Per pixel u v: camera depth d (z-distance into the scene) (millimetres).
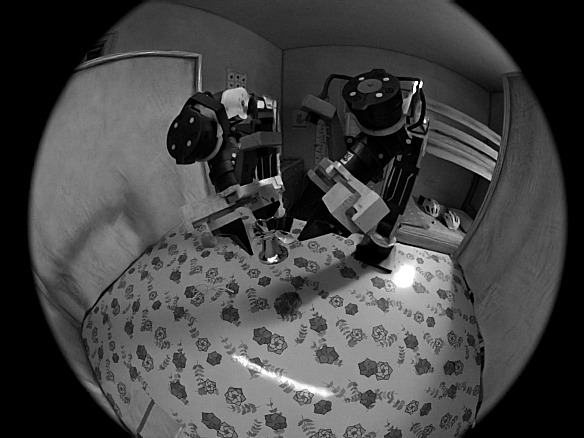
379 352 263
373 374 220
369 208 126
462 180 1411
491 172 610
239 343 288
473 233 389
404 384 177
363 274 466
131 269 399
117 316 230
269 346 290
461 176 1396
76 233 168
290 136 2138
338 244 584
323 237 616
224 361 244
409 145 149
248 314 355
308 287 432
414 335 278
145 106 317
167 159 515
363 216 129
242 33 758
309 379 227
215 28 517
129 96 227
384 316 342
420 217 1259
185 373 192
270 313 362
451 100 962
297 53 1370
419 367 201
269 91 1553
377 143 159
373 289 417
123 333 198
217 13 394
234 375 221
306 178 265
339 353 275
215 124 165
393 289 409
